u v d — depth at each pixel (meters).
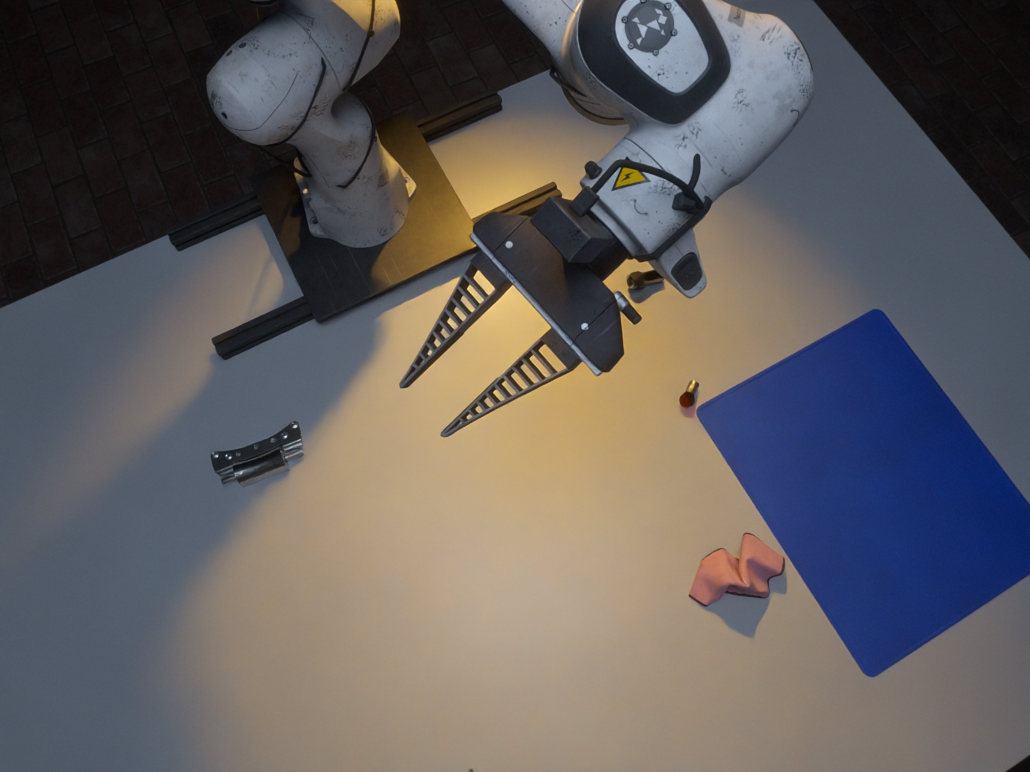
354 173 0.967
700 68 0.470
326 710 0.948
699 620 0.984
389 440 1.063
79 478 1.044
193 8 2.332
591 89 0.511
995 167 2.145
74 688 0.956
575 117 1.242
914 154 1.219
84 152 2.159
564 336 0.557
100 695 0.953
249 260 1.155
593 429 1.068
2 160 2.151
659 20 0.462
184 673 0.962
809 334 1.116
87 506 1.032
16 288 2.018
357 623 0.982
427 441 1.062
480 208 1.185
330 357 1.103
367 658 0.968
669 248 0.529
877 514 1.027
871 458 1.053
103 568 1.005
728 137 0.492
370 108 2.208
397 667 0.965
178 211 2.094
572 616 0.985
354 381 1.091
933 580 0.998
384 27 0.820
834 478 1.043
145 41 2.290
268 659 0.968
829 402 1.080
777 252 1.160
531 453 1.057
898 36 2.297
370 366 1.099
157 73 2.252
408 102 2.215
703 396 1.084
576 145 1.224
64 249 2.055
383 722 0.944
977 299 1.135
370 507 1.032
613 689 0.956
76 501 1.034
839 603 0.989
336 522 1.025
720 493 1.038
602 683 0.959
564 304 0.548
